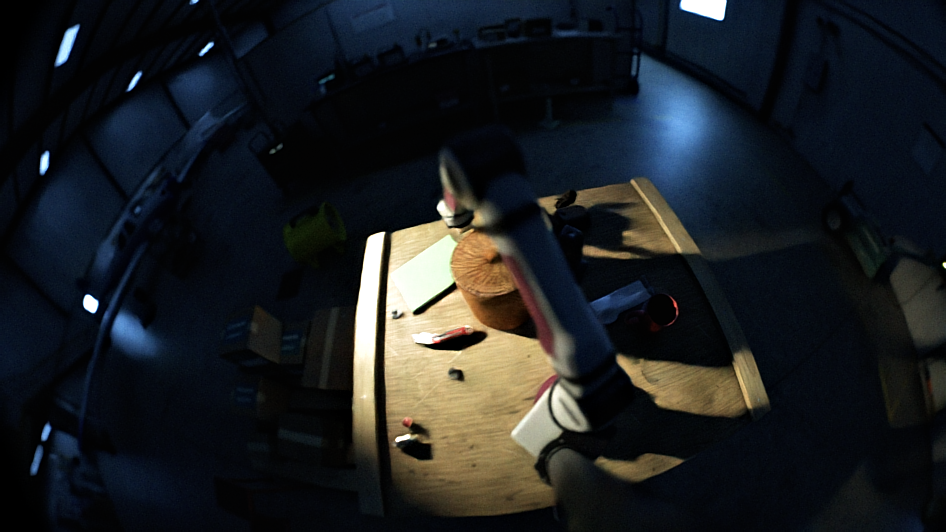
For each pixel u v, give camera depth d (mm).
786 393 860
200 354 1641
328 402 1207
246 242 2479
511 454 510
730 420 433
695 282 656
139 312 2544
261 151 2230
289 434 943
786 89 1733
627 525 53
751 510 571
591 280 724
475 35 2337
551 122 2610
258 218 2722
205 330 1809
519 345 656
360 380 636
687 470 851
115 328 2762
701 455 871
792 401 816
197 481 860
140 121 3847
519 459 501
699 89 3067
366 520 910
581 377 252
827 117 1241
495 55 2572
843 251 1147
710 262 1448
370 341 699
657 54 4178
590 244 791
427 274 807
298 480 938
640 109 2665
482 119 2883
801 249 1310
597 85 2613
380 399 619
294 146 2410
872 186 839
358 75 2055
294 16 9121
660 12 3310
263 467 963
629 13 2111
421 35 2229
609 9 2018
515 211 231
